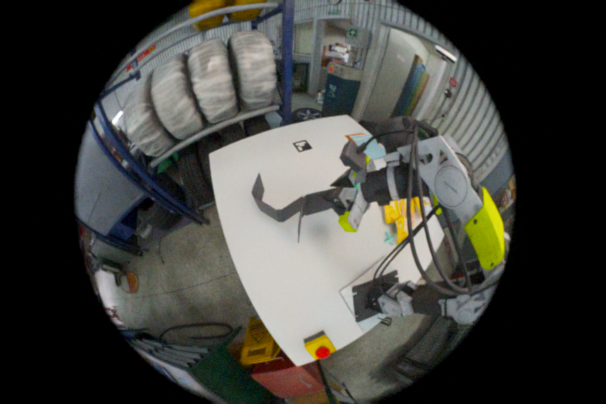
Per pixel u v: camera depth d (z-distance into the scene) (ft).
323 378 1.069
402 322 2.403
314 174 1.699
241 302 3.036
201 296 2.929
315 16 2.845
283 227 1.380
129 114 0.610
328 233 1.361
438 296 0.296
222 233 3.997
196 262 3.452
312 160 1.809
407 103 6.352
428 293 0.394
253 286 1.090
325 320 0.938
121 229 1.706
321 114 6.353
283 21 0.704
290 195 1.552
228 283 3.278
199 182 2.757
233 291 3.176
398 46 2.158
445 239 3.794
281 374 0.965
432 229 1.352
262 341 1.623
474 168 1.615
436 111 2.392
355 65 4.345
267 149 1.889
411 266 1.141
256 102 1.991
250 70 1.338
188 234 3.864
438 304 0.251
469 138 1.455
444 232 3.973
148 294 2.289
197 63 0.878
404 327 2.251
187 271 3.251
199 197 2.986
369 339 2.310
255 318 2.824
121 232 1.745
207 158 2.673
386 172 0.561
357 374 1.369
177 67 0.751
